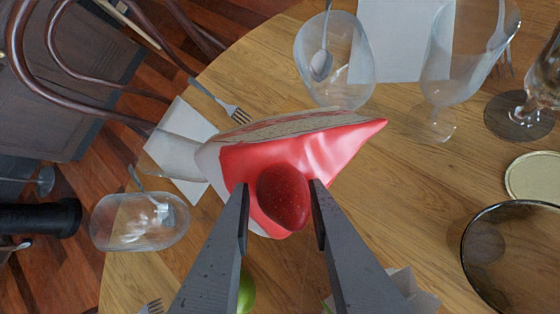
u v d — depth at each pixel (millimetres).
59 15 609
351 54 424
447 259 323
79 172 1879
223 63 535
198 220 482
